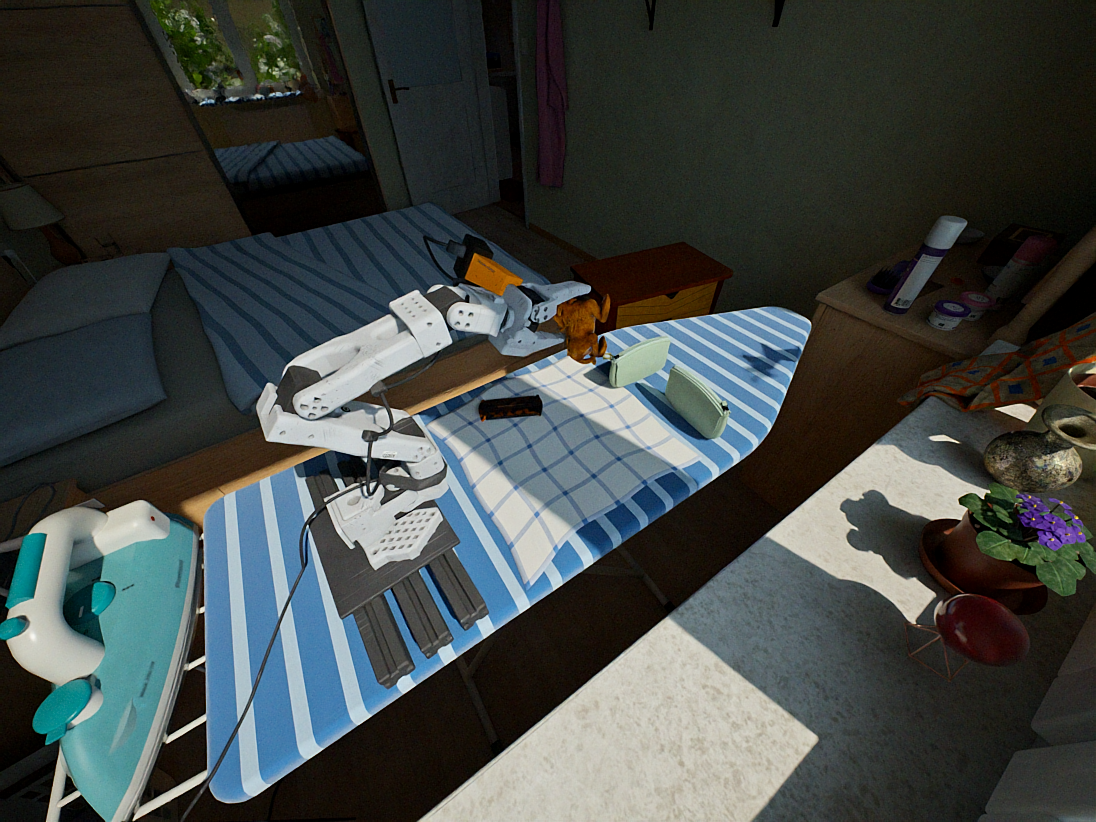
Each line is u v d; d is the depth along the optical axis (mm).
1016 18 1041
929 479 556
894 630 423
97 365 1192
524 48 2674
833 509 529
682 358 728
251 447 1322
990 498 427
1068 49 995
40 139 2063
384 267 1854
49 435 1064
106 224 2369
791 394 1225
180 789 346
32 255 2027
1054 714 319
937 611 377
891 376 975
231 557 482
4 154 2028
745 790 340
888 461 581
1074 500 523
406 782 969
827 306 1035
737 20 1581
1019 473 505
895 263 1134
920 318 930
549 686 1100
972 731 361
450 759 997
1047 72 1035
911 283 890
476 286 413
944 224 807
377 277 1781
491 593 439
